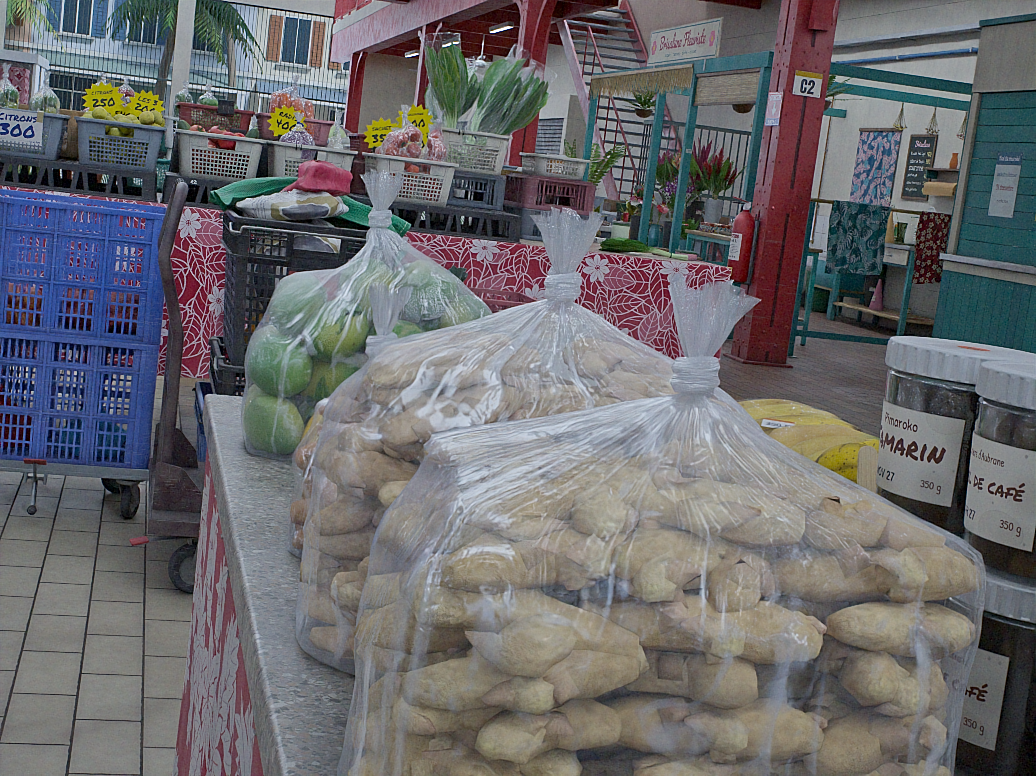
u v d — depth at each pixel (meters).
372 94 38.289
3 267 4.081
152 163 4.946
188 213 4.933
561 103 27.620
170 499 3.646
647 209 14.486
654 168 14.435
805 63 10.322
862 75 12.115
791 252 10.524
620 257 5.290
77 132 5.234
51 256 4.104
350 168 5.093
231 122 5.554
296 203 3.740
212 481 1.288
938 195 14.788
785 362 10.649
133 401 4.217
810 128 10.407
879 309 15.316
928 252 11.556
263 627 0.777
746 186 12.044
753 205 10.678
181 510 3.657
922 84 12.243
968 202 10.343
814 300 16.913
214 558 1.183
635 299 5.326
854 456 1.182
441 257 5.144
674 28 14.083
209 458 1.282
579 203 5.889
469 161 5.582
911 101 13.941
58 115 4.830
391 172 5.108
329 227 3.612
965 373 0.739
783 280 10.544
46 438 4.182
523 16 18.013
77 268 4.126
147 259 4.164
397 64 38.308
